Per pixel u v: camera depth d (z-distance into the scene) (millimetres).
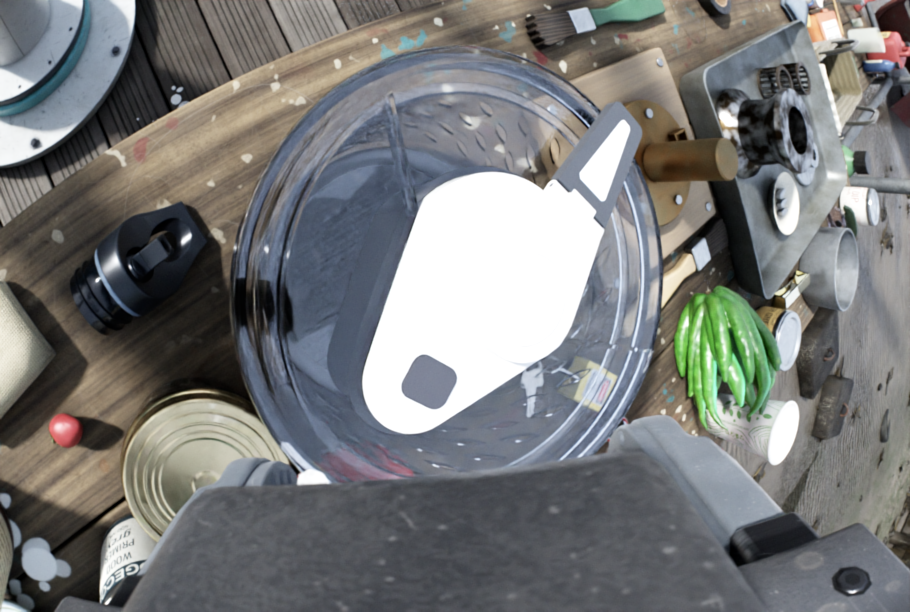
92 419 300
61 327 282
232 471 91
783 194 669
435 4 386
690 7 549
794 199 688
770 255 682
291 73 340
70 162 852
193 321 333
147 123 929
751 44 553
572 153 270
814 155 705
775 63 663
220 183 329
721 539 61
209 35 958
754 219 650
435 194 239
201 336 337
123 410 312
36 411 276
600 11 458
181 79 948
